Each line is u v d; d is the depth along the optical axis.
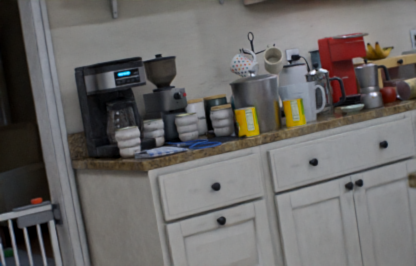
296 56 4.311
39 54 3.699
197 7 4.089
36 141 8.112
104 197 3.582
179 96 3.757
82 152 3.777
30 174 7.869
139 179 3.307
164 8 4.004
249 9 4.230
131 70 3.536
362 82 3.884
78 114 3.793
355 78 4.268
